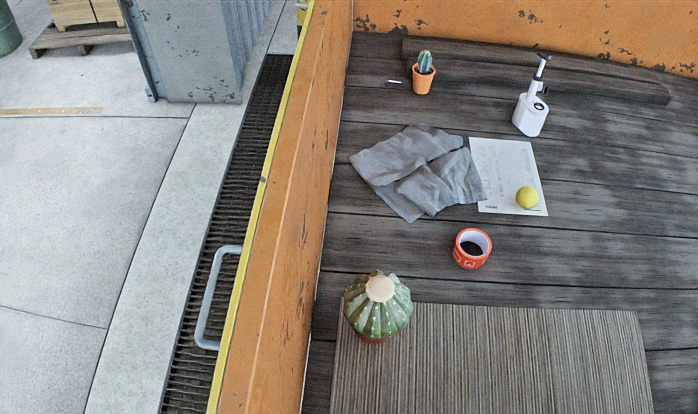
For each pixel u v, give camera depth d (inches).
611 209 49.68
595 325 41.11
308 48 34.03
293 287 29.95
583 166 53.64
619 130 57.87
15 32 136.13
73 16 128.88
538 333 40.85
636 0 58.53
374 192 50.86
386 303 34.92
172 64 106.02
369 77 63.05
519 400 37.13
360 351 40.08
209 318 81.15
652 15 59.90
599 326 41.03
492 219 48.77
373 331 35.38
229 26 99.16
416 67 59.41
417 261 45.71
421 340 40.68
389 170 52.56
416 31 69.33
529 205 48.08
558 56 64.46
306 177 32.50
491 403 37.08
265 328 21.69
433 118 58.12
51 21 139.04
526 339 40.53
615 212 49.42
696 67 65.57
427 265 45.44
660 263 45.23
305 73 32.14
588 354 39.38
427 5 65.35
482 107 59.63
